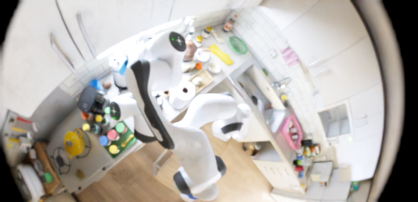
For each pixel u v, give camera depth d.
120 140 0.732
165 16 0.367
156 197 1.311
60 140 0.536
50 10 0.066
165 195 1.365
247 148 1.958
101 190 1.045
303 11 0.587
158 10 0.319
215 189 0.431
